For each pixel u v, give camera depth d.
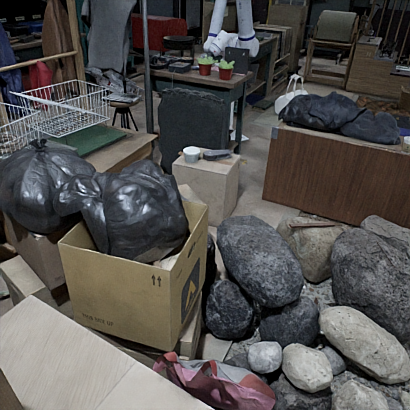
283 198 3.019
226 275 2.348
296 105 2.818
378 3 7.459
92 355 1.309
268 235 1.855
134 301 1.419
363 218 2.805
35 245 1.654
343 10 7.337
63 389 1.213
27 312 1.452
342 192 2.778
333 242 2.219
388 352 1.695
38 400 1.184
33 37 4.156
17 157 1.678
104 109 4.791
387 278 1.837
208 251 1.976
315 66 7.335
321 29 5.788
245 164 3.650
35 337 1.365
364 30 7.497
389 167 2.547
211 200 2.657
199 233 1.568
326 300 2.238
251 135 4.270
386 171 2.569
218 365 1.142
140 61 7.001
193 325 1.639
